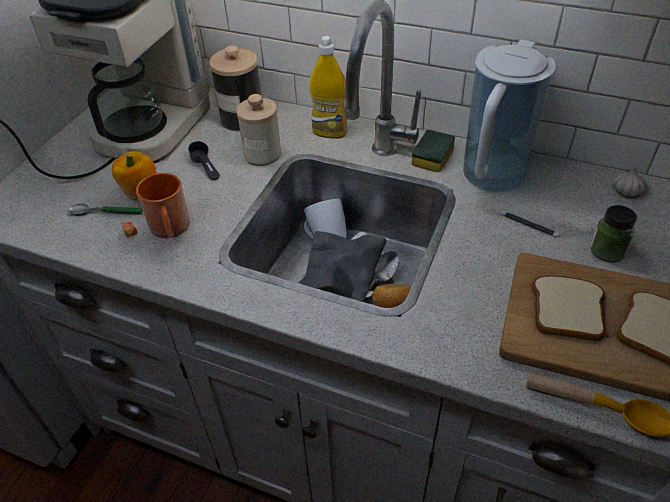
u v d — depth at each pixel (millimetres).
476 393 915
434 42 1227
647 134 1188
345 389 1119
